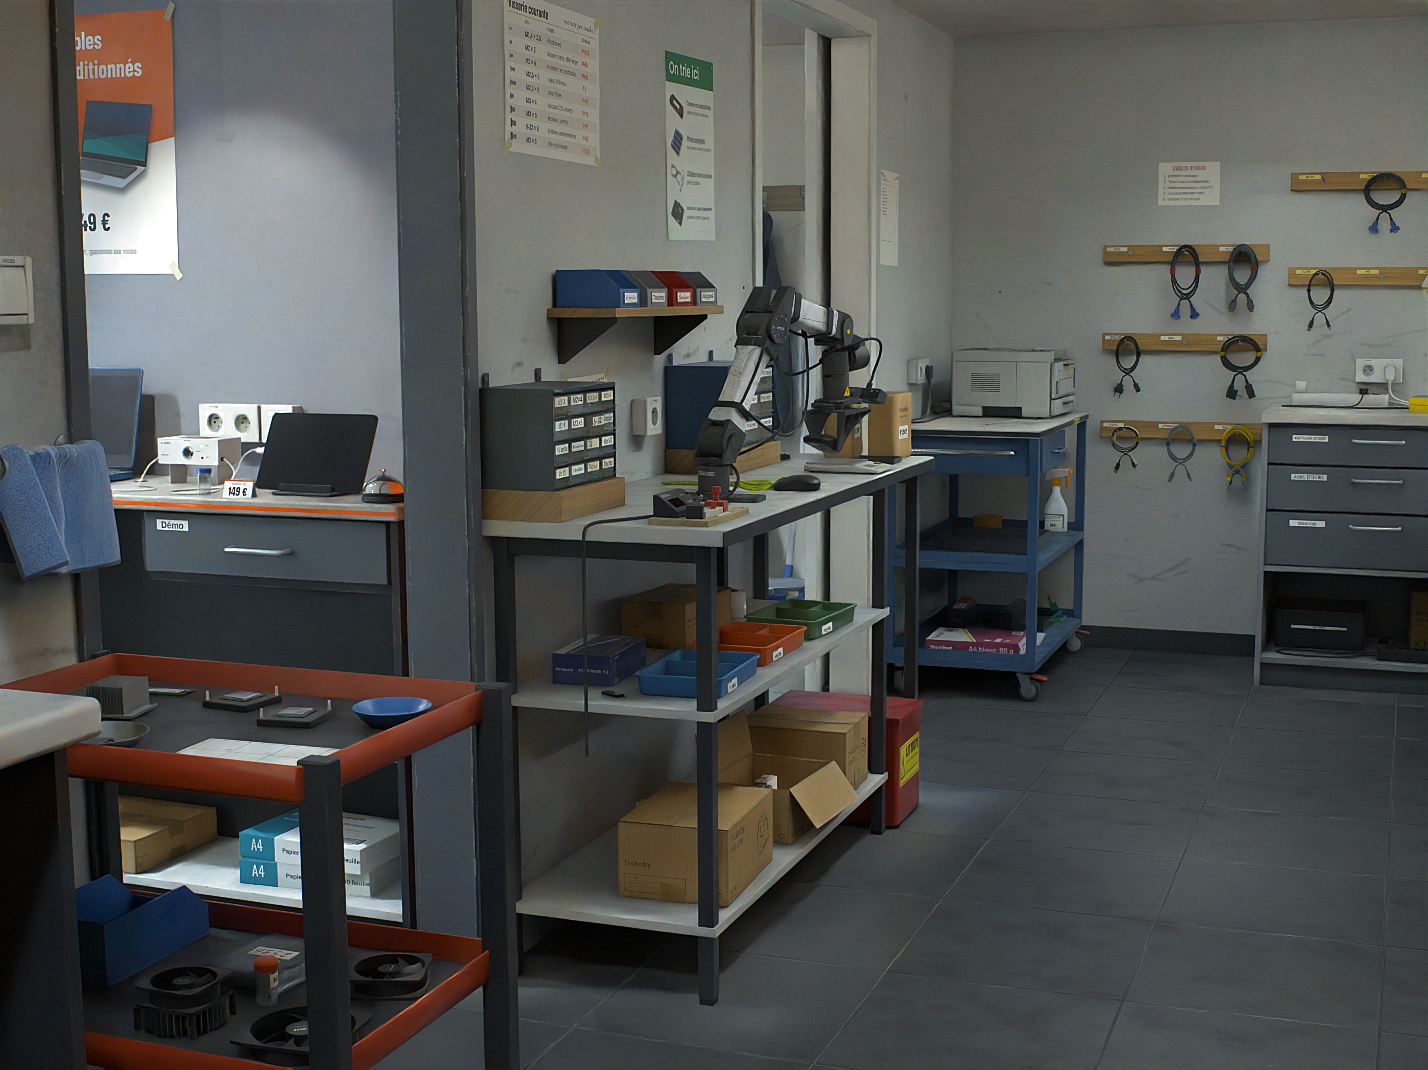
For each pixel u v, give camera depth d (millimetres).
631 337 3961
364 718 2075
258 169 3812
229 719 2132
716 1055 3104
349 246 3758
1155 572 6537
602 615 3880
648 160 4006
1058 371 6143
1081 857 4181
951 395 6718
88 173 3961
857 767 4211
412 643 3372
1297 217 6214
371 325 3762
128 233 3945
